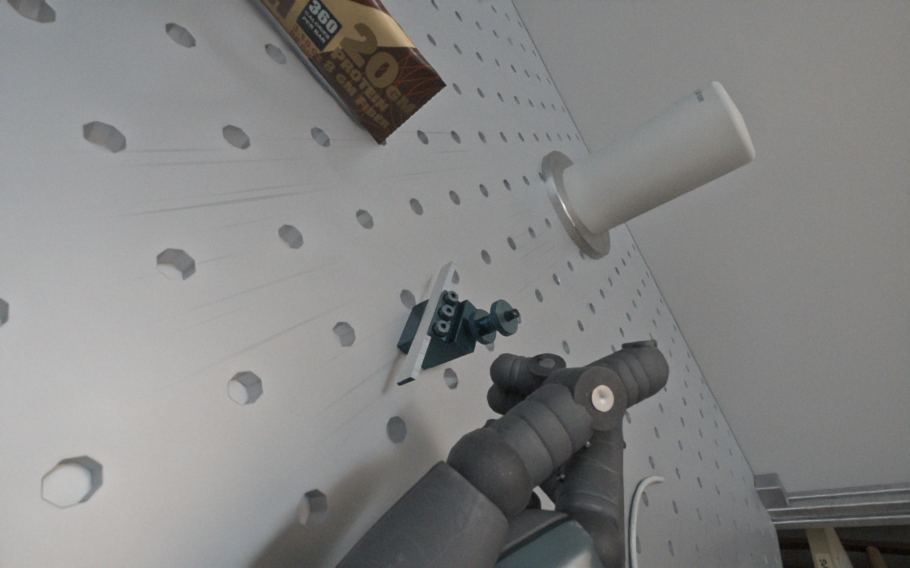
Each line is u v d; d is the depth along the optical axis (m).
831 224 0.602
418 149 0.312
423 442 0.211
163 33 0.187
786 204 0.620
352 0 0.222
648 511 0.376
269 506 0.148
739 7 0.582
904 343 0.602
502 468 0.098
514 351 0.307
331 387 0.184
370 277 0.226
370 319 0.215
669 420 0.515
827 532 0.805
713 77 0.618
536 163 0.500
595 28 0.671
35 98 0.141
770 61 0.583
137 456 0.126
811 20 0.552
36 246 0.127
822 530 0.794
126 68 0.168
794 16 0.558
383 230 0.248
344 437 0.180
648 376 0.120
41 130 0.139
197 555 0.128
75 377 0.122
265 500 0.148
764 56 0.584
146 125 0.166
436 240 0.285
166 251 0.157
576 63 0.698
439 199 0.308
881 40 0.527
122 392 0.129
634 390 0.117
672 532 0.398
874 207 0.575
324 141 0.246
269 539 0.144
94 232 0.139
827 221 0.603
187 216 0.165
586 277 0.482
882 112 0.545
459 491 0.094
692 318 0.728
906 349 0.603
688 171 0.441
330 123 0.249
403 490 0.192
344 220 0.228
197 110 0.185
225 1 0.222
